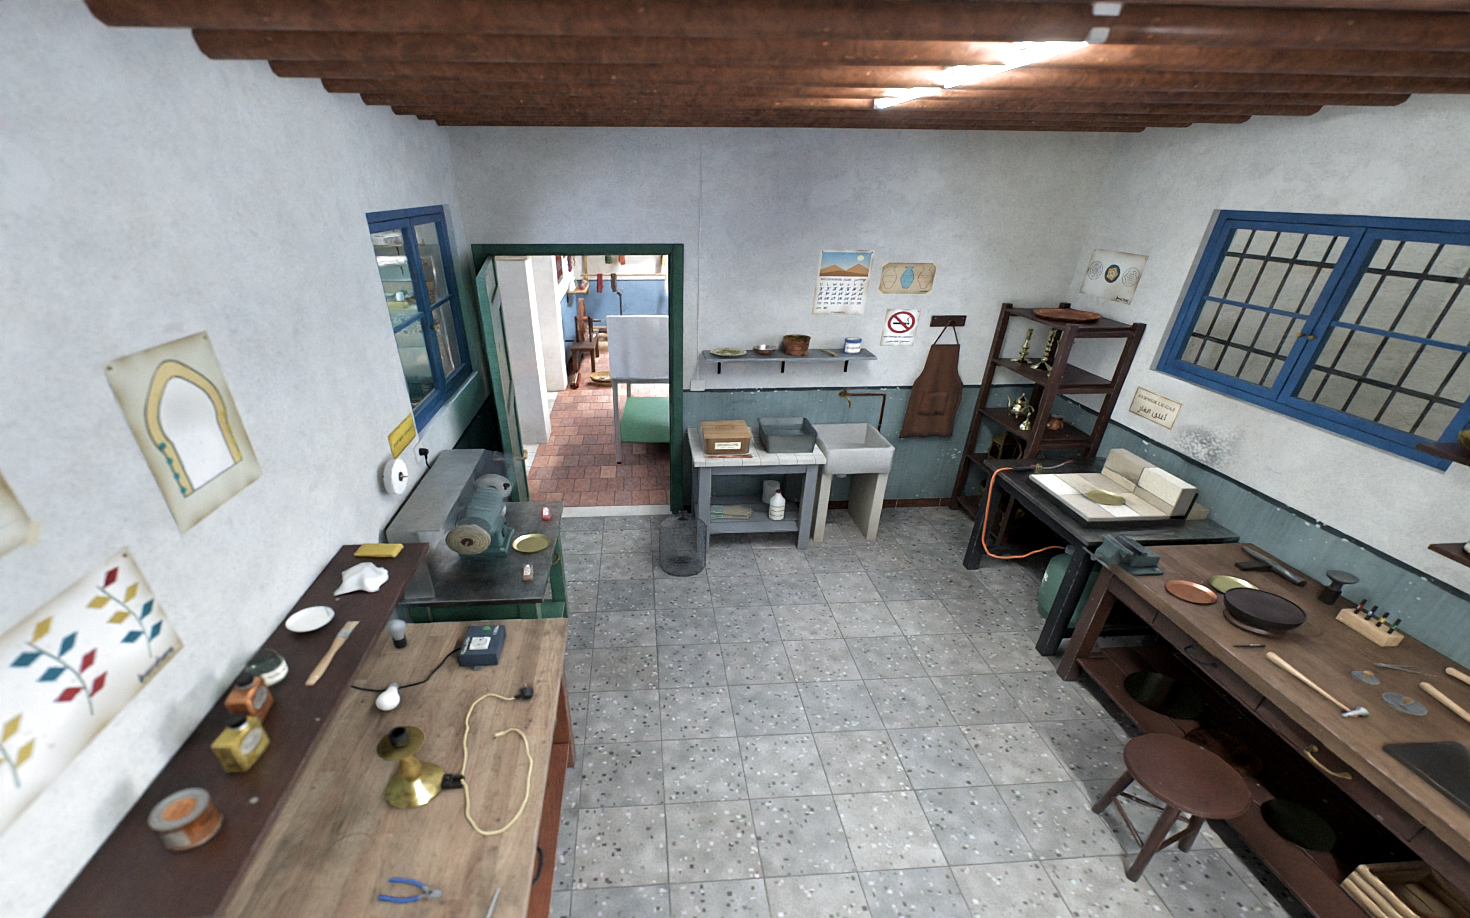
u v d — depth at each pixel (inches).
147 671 45.43
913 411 160.74
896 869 84.21
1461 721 70.84
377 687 75.01
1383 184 85.88
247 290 58.74
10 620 35.88
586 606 136.25
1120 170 132.13
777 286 144.13
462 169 127.76
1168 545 110.88
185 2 42.45
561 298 301.20
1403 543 84.99
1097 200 138.98
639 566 150.61
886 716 108.34
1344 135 90.37
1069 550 126.63
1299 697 74.08
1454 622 79.89
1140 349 128.47
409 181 102.19
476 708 72.06
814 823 90.14
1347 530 91.72
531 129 124.94
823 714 108.70
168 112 49.48
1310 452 96.44
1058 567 127.18
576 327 298.37
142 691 45.03
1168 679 107.37
